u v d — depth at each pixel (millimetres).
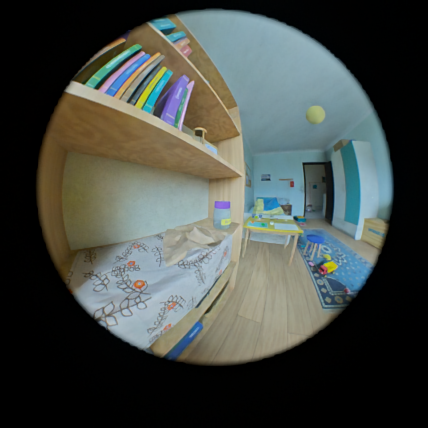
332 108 515
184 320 124
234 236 556
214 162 299
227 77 722
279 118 1330
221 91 452
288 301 266
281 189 2769
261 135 2082
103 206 166
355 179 535
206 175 550
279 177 2826
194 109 351
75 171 86
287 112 1109
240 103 1184
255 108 1240
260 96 957
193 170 420
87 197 121
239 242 532
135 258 155
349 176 679
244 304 355
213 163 310
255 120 1566
